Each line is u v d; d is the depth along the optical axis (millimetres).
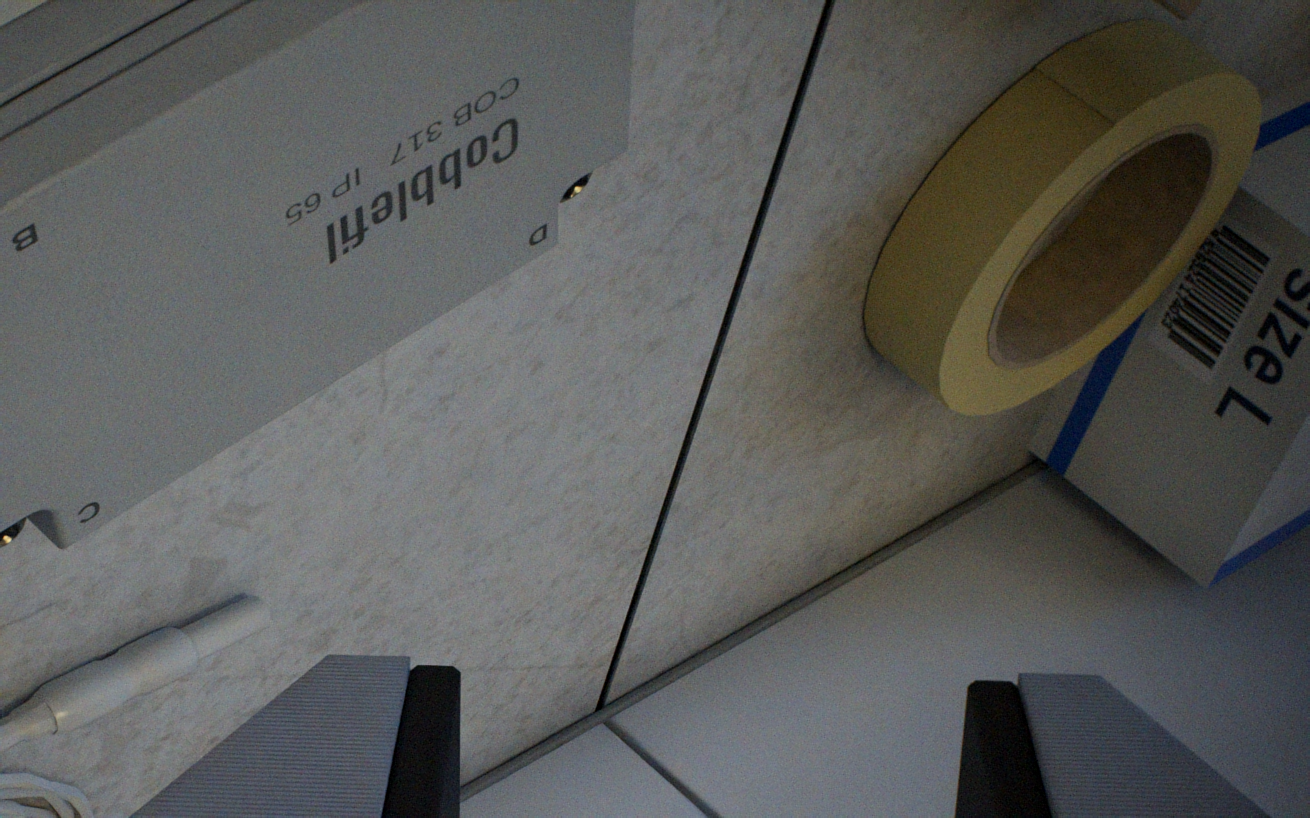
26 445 393
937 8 595
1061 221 722
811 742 761
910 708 773
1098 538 823
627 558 699
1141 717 113
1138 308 729
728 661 776
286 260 401
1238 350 750
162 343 397
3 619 535
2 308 367
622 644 738
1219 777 108
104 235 370
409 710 115
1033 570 812
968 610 799
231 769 109
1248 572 822
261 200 387
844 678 777
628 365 624
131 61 365
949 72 621
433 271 429
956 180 646
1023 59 640
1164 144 700
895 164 636
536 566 669
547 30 401
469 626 669
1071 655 792
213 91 363
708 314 631
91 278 375
